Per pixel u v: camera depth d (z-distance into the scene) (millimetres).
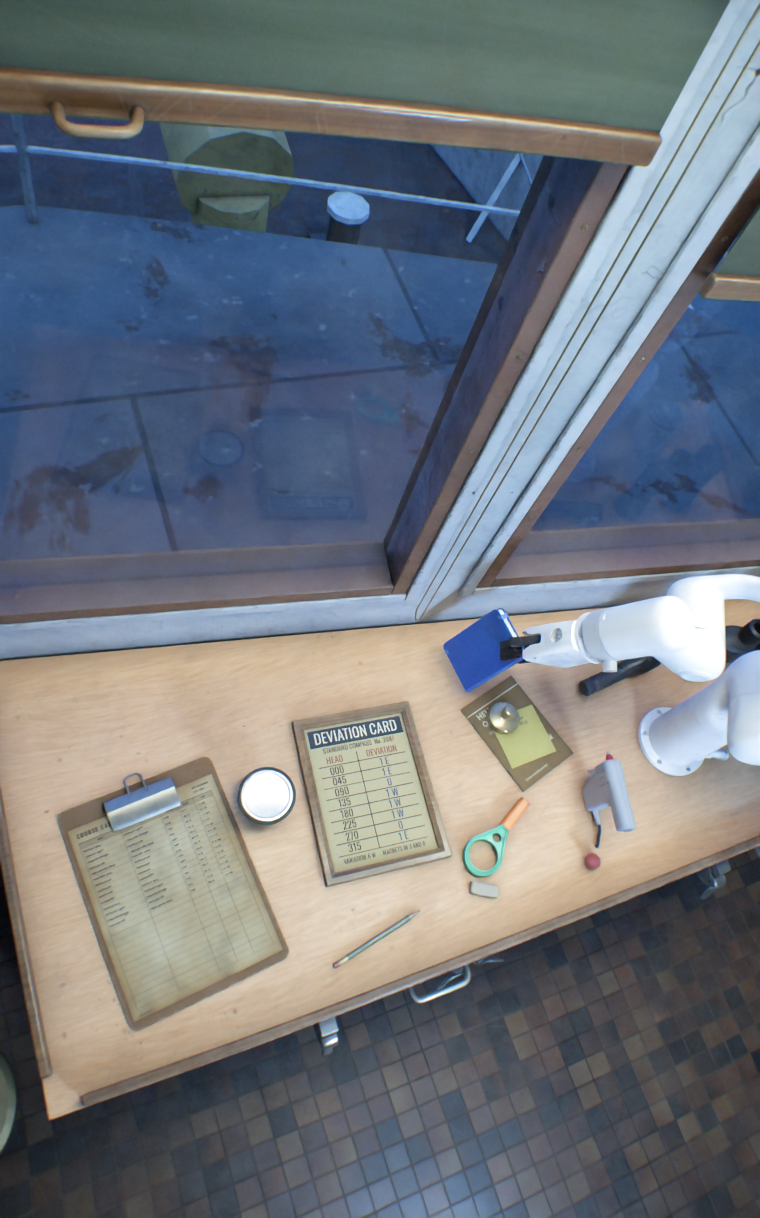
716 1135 1946
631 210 683
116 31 460
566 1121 1891
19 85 468
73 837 1128
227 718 1265
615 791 1240
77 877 1106
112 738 1210
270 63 496
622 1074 1970
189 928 1106
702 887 2257
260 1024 1072
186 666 1291
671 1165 1892
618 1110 1927
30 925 1066
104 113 494
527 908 1227
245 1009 1077
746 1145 1950
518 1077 1917
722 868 1375
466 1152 1814
